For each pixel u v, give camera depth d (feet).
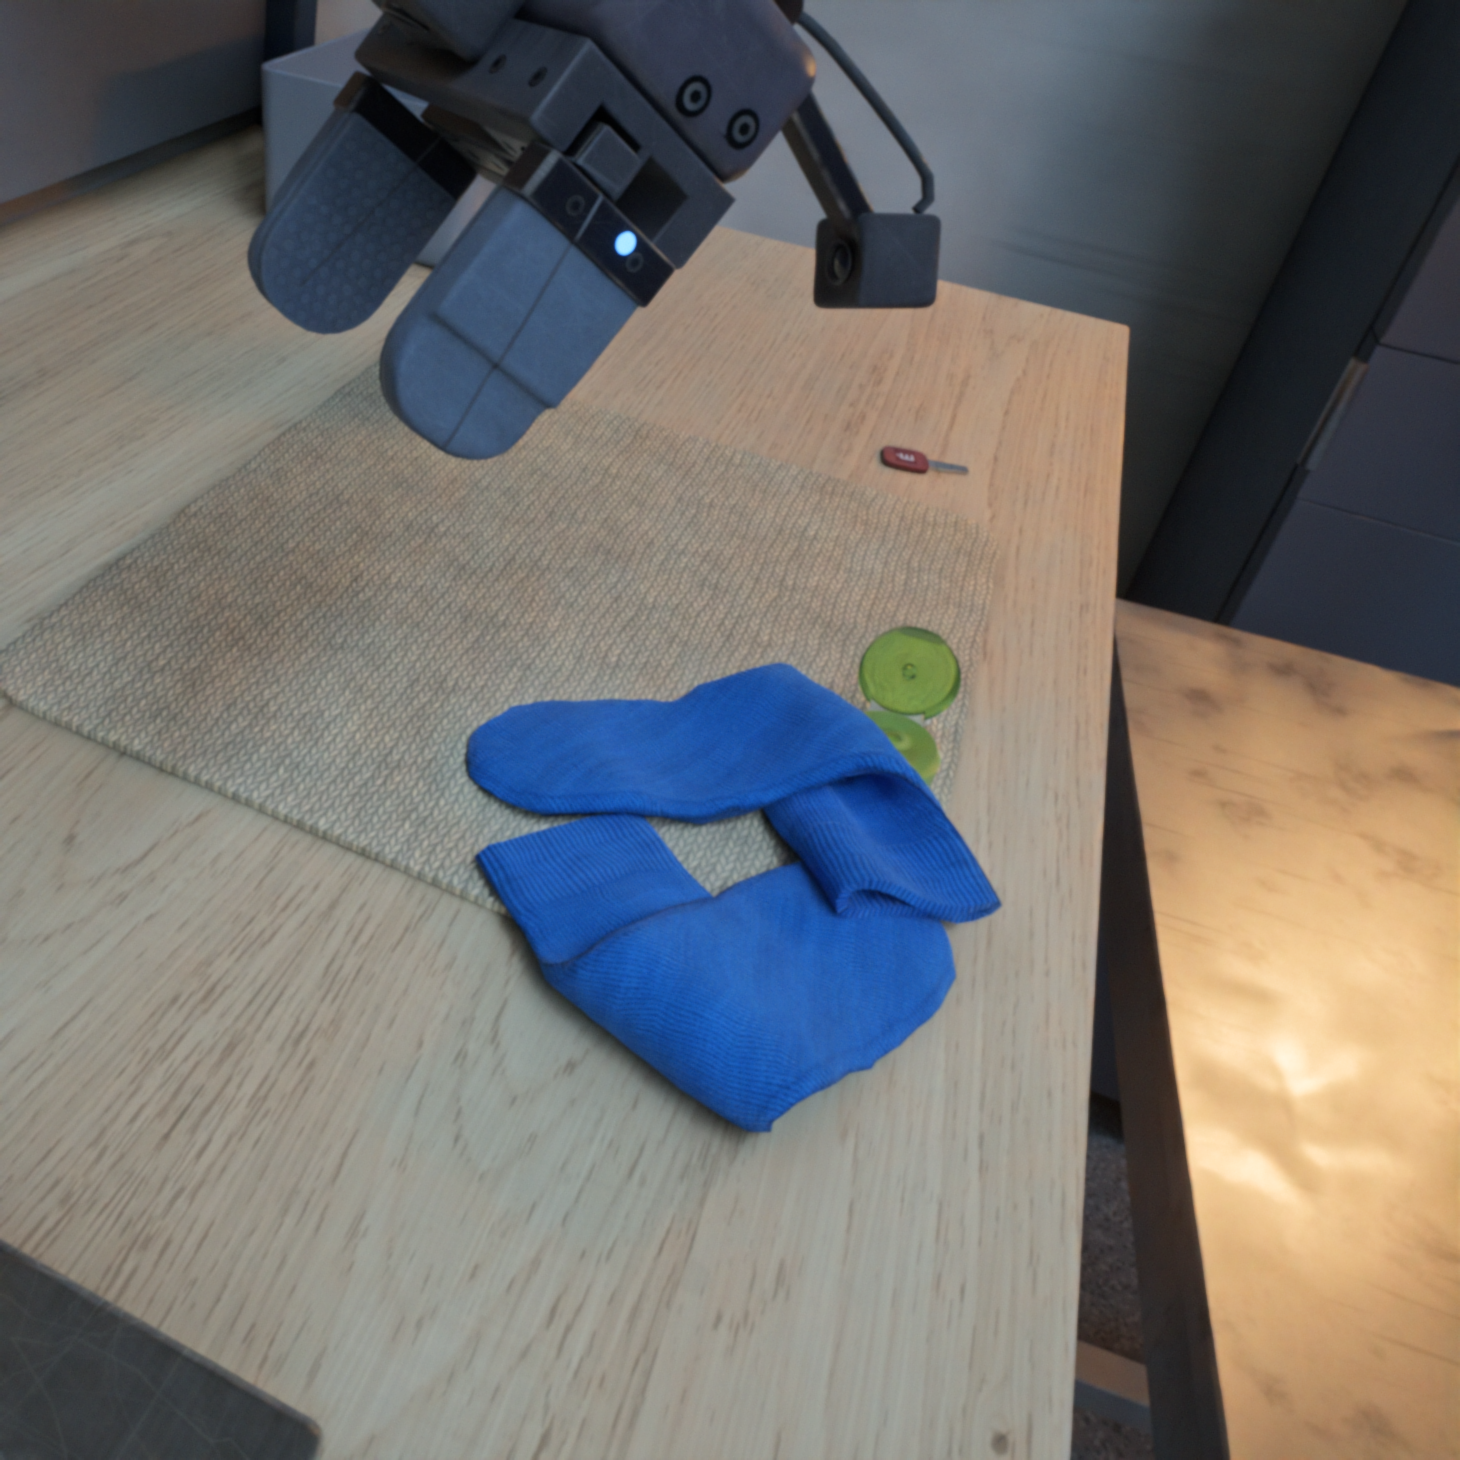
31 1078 1.264
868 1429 1.081
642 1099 1.314
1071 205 4.782
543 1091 1.310
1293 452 3.640
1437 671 3.544
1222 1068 1.729
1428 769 2.305
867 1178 1.268
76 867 1.485
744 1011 1.291
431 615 1.928
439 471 2.277
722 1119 1.305
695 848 1.591
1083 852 1.675
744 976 1.340
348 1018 1.357
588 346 0.945
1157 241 4.719
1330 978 1.878
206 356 2.582
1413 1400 1.397
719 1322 1.140
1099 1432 3.971
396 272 1.192
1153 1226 1.659
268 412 2.418
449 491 2.225
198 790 1.604
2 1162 1.192
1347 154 4.196
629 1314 1.138
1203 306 4.752
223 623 1.861
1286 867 2.060
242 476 2.196
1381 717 2.419
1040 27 4.572
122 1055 1.295
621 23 0.866
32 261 2.877
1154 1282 1.612
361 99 1.119
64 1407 0.883
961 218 4.956
